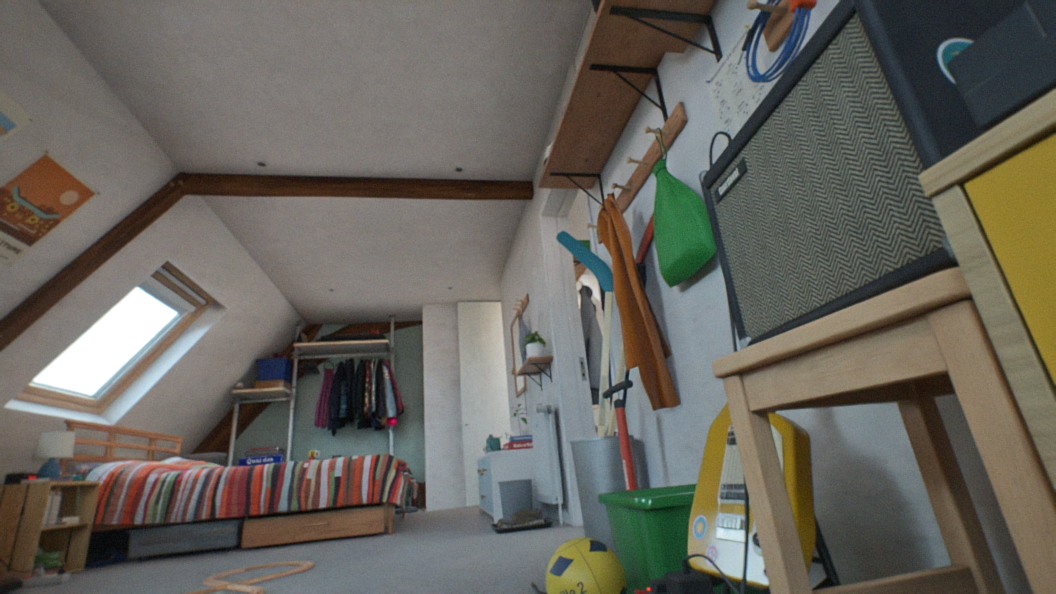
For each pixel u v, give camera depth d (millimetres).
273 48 2393
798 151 581
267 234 4101
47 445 2852
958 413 734
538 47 2528
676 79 1535
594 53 1575
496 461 3475
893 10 467
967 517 629
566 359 3093
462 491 5420
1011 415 341
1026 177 276
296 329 6093
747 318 703
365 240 4355
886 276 464
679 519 1062
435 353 5904
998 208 290
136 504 3002
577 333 3168
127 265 3291
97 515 2934
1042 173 269
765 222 651
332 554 2543
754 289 682
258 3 2167
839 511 955
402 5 2237
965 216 307
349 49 2437
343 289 5390
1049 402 268
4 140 2254
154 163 3017
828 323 474
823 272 550
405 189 3479
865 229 491
